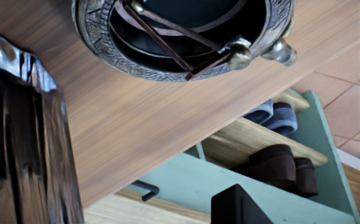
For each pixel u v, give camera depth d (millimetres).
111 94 250
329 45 255
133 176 292
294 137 2112
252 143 1872
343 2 240
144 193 1372
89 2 197
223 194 128
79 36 209
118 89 249
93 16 199
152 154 283
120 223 1357
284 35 222
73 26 221
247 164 1905
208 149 1849
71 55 231
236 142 1852
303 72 264
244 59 206
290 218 1707
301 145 1957
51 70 234
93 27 202
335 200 1990
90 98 249
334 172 2015
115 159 280
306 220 1756
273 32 210
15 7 210
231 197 126
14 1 208
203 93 260
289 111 2051
